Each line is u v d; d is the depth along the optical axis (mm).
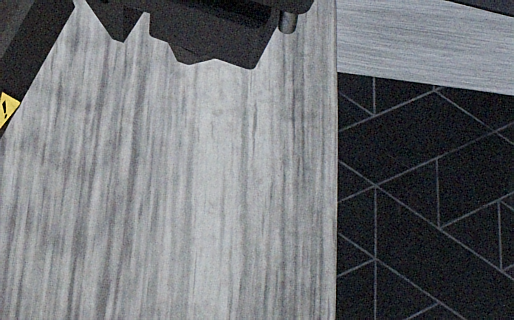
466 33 1722
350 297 1533
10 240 597
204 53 332
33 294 585
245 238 603
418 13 1733
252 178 619
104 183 613
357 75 1684
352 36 1708
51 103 632
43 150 620
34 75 259
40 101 632
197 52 333
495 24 1732
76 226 602
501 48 1714
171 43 335
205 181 617
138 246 599
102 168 617
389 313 1525
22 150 619
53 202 607
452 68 1694
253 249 601
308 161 625
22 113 629
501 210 1600
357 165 1620
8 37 242
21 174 613
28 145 621
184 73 645
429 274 1552
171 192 613
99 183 613
